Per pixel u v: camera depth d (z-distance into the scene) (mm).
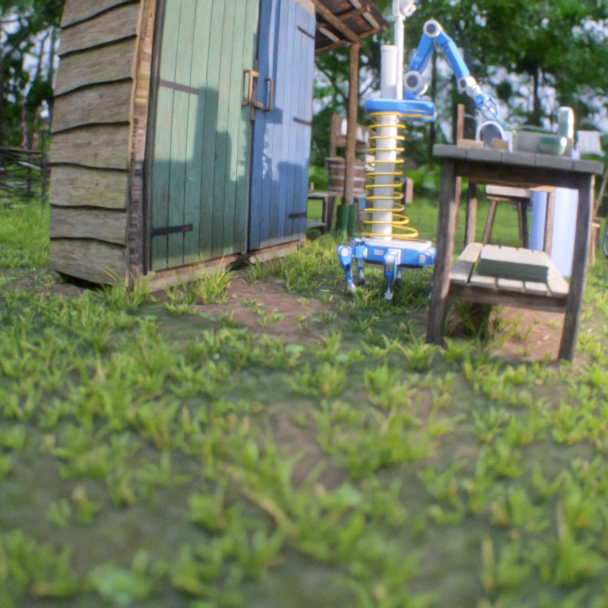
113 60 2185
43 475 856
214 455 1047
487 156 1697
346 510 870
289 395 1404
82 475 889
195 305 2307
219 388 1418
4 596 510
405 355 1780
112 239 2268
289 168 3678
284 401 1362
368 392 1428
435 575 675
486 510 845
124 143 2188
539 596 581
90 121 2277
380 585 661
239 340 1863
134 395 1307
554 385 1461
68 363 1460
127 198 2222
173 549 721
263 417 1257
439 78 40031
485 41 16627
